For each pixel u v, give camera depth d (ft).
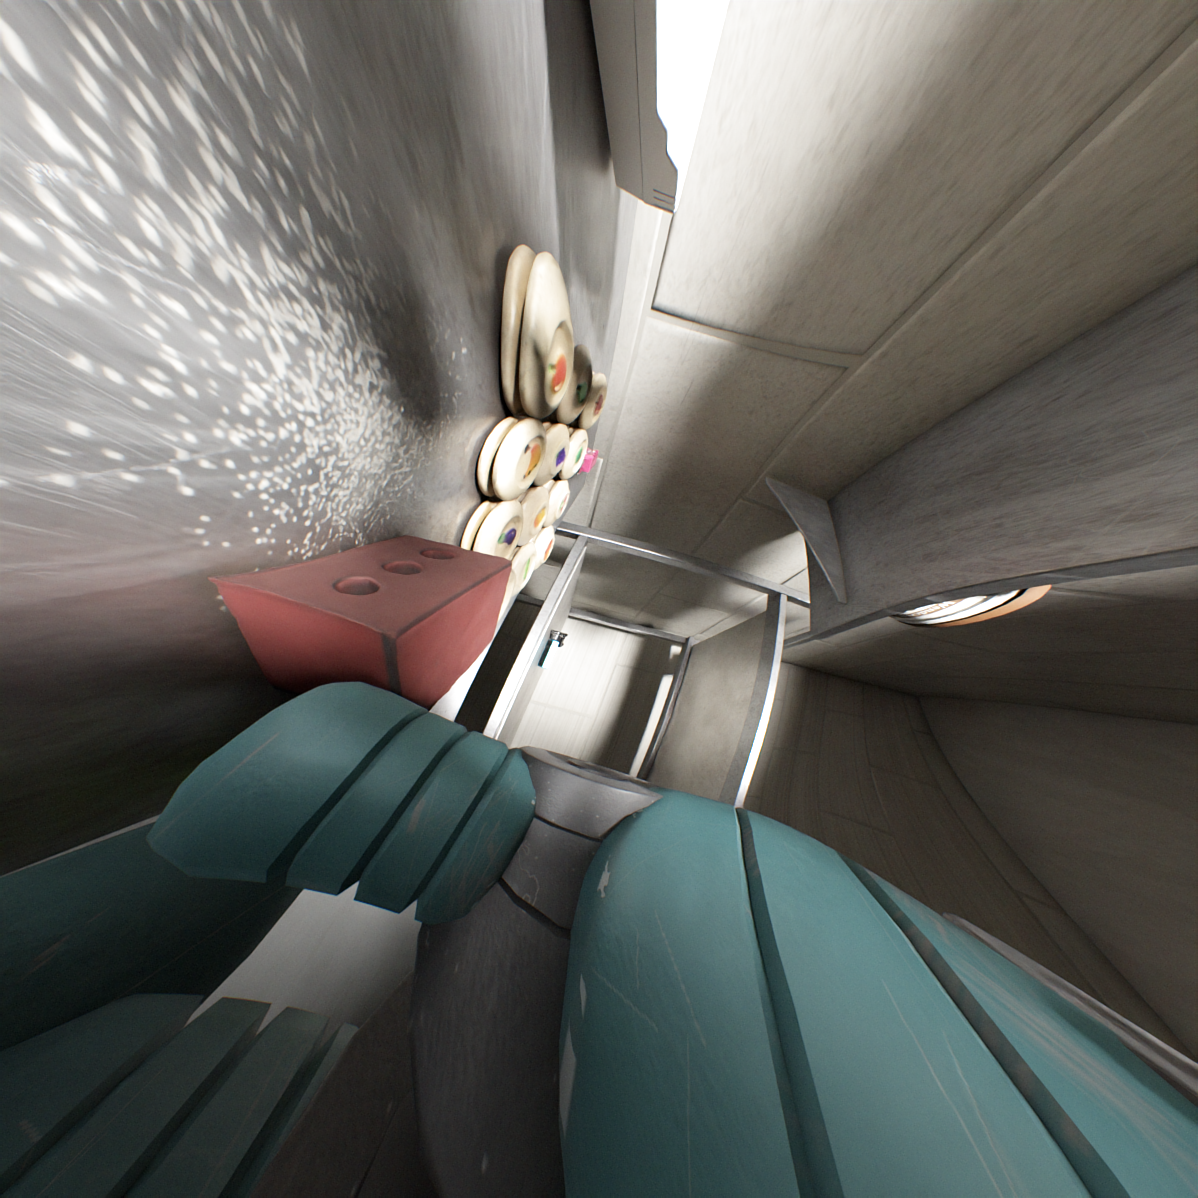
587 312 0.614
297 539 0.244
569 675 3.335
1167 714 2.654
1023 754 3.075
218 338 0.184
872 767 3.201
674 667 3.522
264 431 0.200
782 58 0.669
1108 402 0.697
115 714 0.207
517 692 1.481
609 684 3.341
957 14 0.648
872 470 1.076
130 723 0.214
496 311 0.362
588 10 0.452
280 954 2.290
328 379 0.223
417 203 0.271
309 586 0.220
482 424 0.449
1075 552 0.589
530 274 0.351
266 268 0.199
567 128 0.442
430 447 0.365
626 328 0.892
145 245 0.173
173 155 0.182
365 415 0.253
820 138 0.692
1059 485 0.656
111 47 0.176
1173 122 0.693
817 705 3.503
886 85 0.670
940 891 2.791
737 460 1.297
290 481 0.220
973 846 3.005
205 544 0.194
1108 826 2.824
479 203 0.324
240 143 0.198
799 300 0.793
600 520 2.062
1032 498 0.669
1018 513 0.669
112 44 0.176
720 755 1.713
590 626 3.622
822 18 0.654
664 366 0.957
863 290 0.778
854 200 0.718
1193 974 2.694
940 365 0.858
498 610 0.451
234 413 0.189
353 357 0.234
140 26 0.182
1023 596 0.866
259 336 0.195
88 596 0.176
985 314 0.801
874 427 0.981
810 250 0.751
